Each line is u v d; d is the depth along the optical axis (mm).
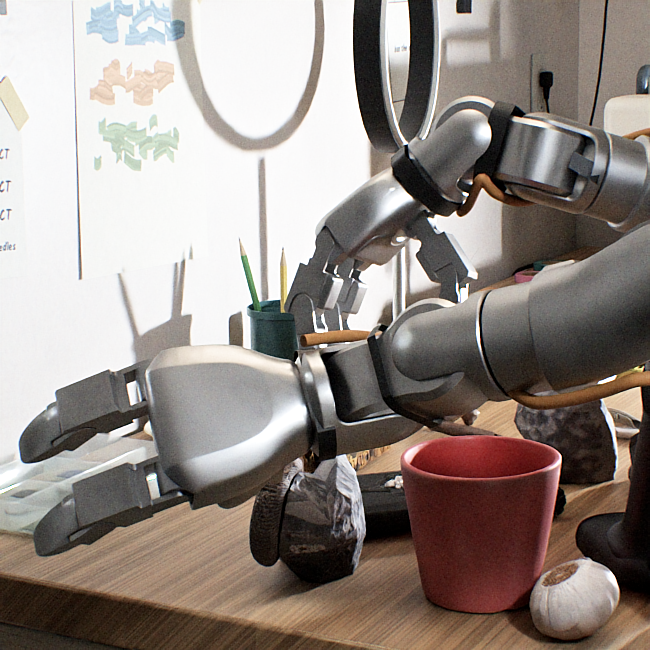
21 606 1077
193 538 1148
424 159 1035
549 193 1024
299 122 1733
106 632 1045
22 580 1073
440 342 798
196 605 1015
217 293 1603
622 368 750
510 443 1051
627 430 1394
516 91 2331
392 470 1314
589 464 1260
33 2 1302
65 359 1380
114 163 1420
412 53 1748
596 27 2553
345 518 1031
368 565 1084
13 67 1285
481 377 791
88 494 812
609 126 1843
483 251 2261
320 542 1025
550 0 2433
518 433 1425
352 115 1849
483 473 1058
